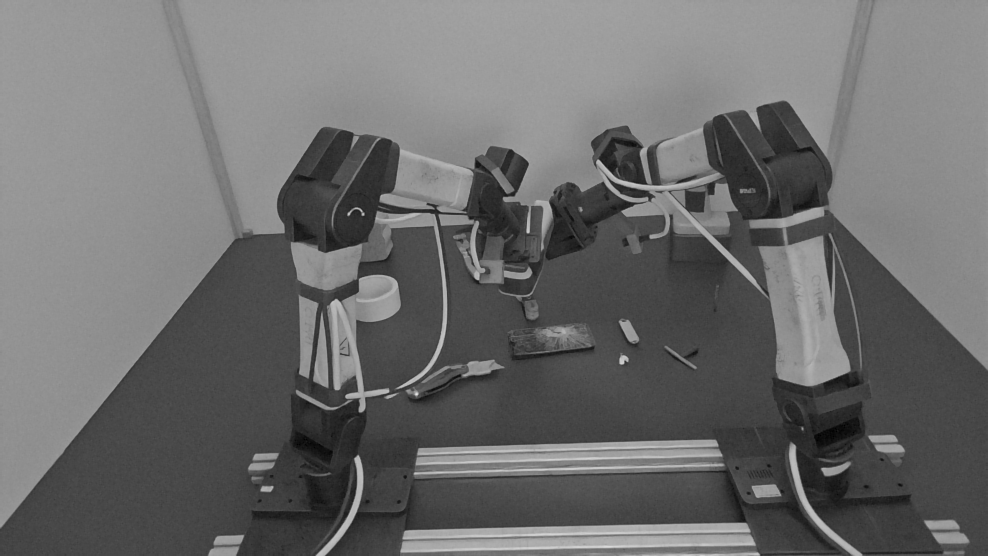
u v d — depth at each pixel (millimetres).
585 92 1427
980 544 770
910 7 1184
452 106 1449
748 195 729
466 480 899
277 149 1509
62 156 1029
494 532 788
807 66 1390
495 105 1446
